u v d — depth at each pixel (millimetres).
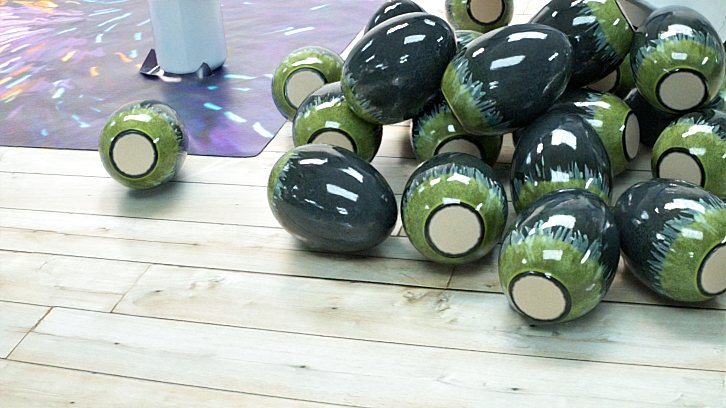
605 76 541
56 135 660
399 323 449
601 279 418
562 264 411
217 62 731
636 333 428
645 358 413
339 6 848
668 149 490
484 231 457
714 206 423
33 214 566
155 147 547
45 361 442
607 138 516
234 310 467
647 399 390
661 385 397
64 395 420
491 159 539
